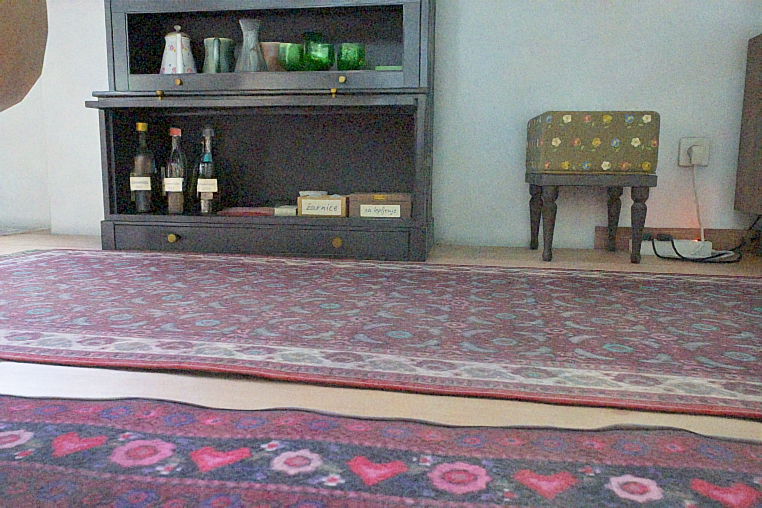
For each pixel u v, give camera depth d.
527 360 0.808
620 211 1.900
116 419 0.614
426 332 0.939
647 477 0.508
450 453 0.547
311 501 0.467
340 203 1.722
